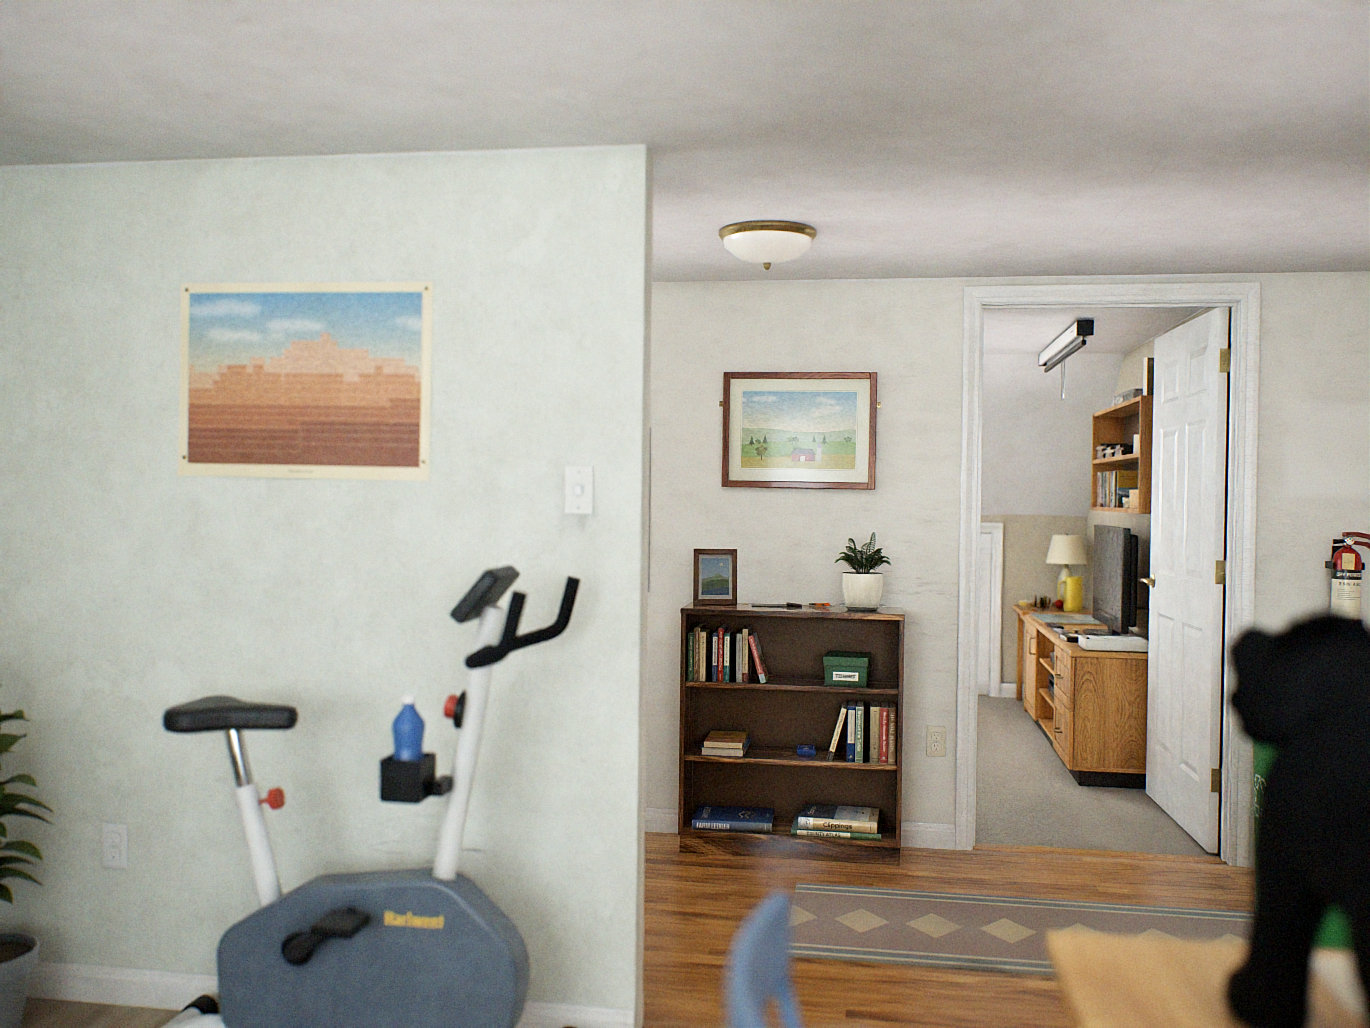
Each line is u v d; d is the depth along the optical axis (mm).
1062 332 5893
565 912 2865
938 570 4480
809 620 4538
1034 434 7294
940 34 2115
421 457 2904
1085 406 7064
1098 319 5450
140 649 3031
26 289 3068
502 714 2883
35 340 3066
